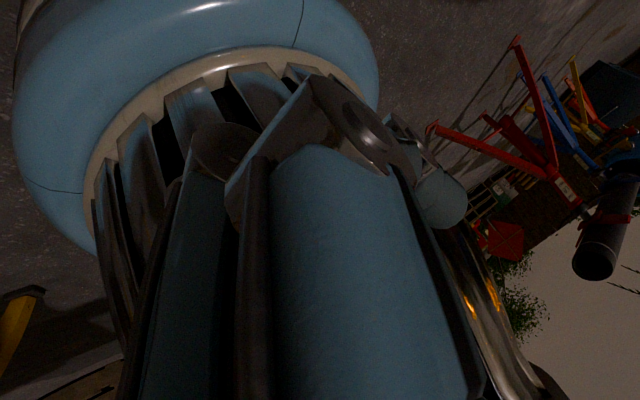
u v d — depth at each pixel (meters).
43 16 0.162
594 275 0.709
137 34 0.147
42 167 0.170
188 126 0.158
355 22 0.254
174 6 0.150
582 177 4.309
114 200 0.164
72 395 1.243
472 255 0.173
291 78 0.209
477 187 3.688
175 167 0.174
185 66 0.176
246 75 0.183
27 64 0.148
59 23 0.144
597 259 0.779
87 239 0.251
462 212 0.060
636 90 1.958
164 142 0.185
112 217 0.155
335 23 0.229
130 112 0.166
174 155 0.178
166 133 0.188
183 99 0.169
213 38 0.177
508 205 6.024
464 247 0.158
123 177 0.158
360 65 0.285
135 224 0.142
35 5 0.178
